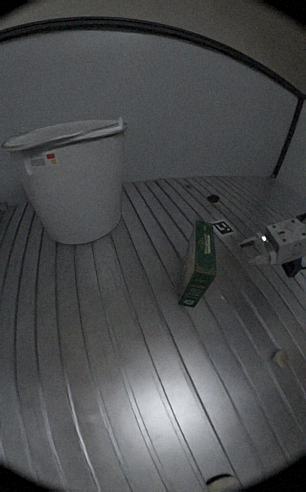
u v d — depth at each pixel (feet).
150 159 2.236
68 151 0.859
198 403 0.683
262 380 0.709
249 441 0.463
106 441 0.493
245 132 2.312
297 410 0.505
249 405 0.611
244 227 1.776
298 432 0.407
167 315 1.056
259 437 0.450
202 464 0.391
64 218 1.215
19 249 1.374
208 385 0.731
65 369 0.784
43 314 0.983
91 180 1.084
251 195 2.402
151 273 1.293
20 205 1.909
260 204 2.220
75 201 1.131
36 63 0.939
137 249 1.462
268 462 0.311
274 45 1.374
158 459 0.432
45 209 1.151
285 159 2.883
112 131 0.943
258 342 0.895
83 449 0.453
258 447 0.404
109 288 1.179
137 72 1.358
